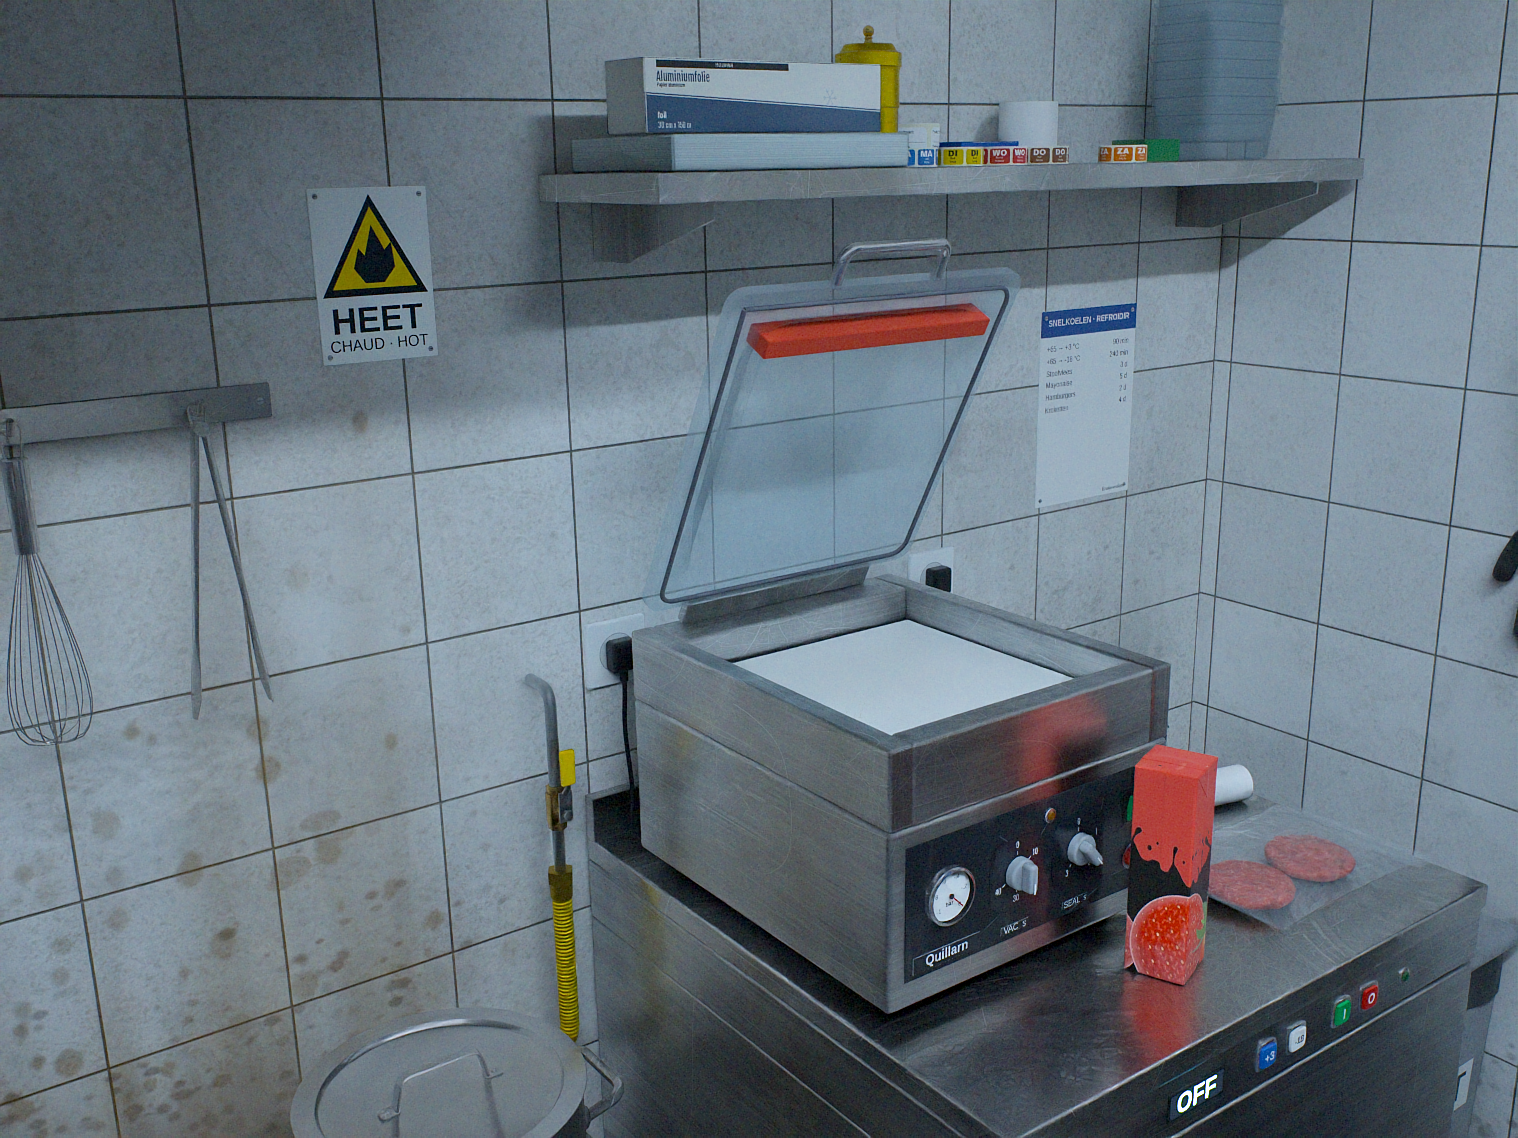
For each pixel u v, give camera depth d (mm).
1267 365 2342
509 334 1672
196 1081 1640
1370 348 2192
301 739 1628
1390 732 2275
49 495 1424
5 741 1448
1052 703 1479
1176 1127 1437
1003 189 1718
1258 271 2326
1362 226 2169
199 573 1524
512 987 1863
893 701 1597
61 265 1388
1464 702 2166
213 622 1544
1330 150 2189
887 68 1731
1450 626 2163
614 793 1863
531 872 1844
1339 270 2211
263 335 1512
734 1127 1686
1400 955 1632
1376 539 2238
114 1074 1583
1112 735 1546
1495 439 2060
